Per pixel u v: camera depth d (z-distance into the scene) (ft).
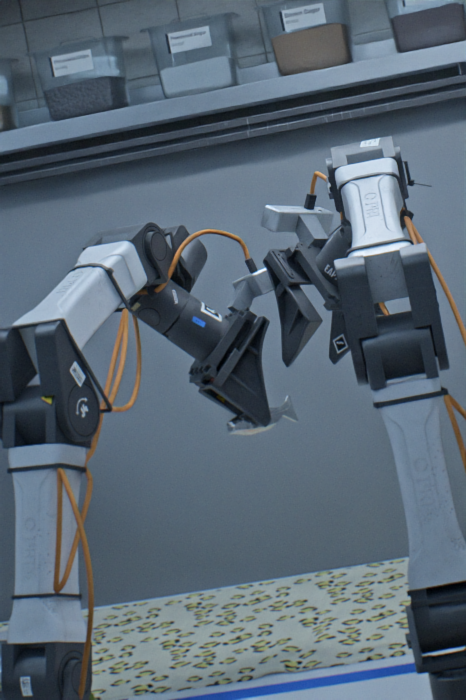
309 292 8.497
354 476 8.459
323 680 6.752
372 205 6.136
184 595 8.503
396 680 6.582
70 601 6.000
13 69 11.912
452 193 8.431
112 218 8.606
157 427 8.566
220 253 8.546
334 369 8.478
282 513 8.494
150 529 8.562
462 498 8.402
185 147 8.473
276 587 8.313
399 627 7.263
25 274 8.649
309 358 8.492
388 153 6.413
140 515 8.568
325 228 7.000
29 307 8.644
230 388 6.902
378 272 5.906
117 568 8.576
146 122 10.797
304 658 7.075
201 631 7.782
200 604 8.262
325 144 8.500
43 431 6.127
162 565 8.553
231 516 8.520
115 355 6.482
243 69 11.682
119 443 8.585
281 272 6.700
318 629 7.436
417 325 5.803
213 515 8.530
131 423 8.580
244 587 8.429
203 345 6.902
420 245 5.849
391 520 8.437
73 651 5.922
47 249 8.639
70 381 6.129
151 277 6.757
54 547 5.994
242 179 8.541
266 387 8.512
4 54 11.920
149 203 8.588
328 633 7.306
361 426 8.460
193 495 8.542
